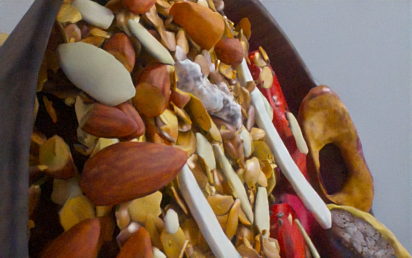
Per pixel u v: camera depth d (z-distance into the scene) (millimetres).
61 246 74
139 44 100
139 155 83
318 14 564
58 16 99
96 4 107
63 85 92
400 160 522
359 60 546
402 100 530
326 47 556
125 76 91
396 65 537
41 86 87
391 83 535
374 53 544
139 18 113
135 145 85
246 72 138
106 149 82
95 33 99
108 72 90
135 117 90
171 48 110
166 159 87
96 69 90
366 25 550
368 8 553
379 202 520
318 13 564
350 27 554
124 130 84
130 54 96
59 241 75
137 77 98
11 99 76
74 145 86
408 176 518
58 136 83
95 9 106
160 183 86
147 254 80
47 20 85
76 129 91
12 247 66
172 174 88
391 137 527
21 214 69
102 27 104
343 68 549
